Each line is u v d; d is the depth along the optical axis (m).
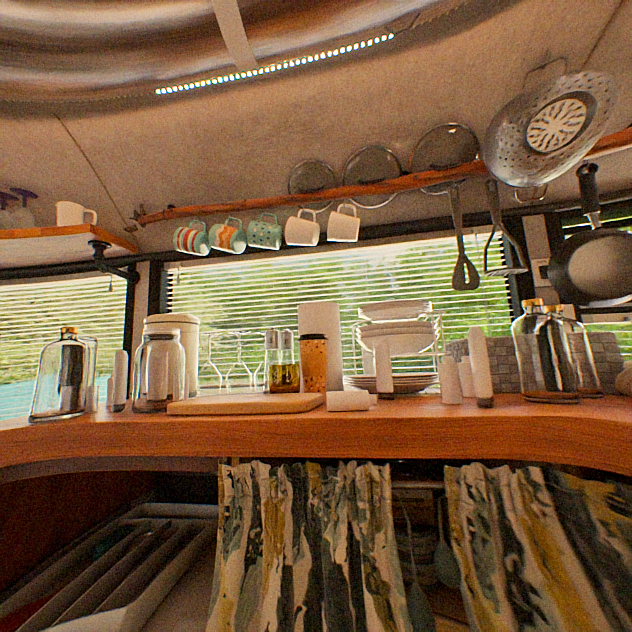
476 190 1.043
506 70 0.855
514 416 0.454
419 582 0.549
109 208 1.215
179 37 0.759
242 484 0.524
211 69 0.817
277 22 0.725
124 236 1.287
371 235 1.154
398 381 0.760
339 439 0.496
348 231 0.973
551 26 0.820
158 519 0.844
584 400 0.607
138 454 0.559
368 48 0.837
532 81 0.868
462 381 0.723
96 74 0.840
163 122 1.006
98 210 1.224
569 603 0.414
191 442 0.543
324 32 0.739
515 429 0.451
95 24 0.775
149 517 0.929
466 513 0.447
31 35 0.813
